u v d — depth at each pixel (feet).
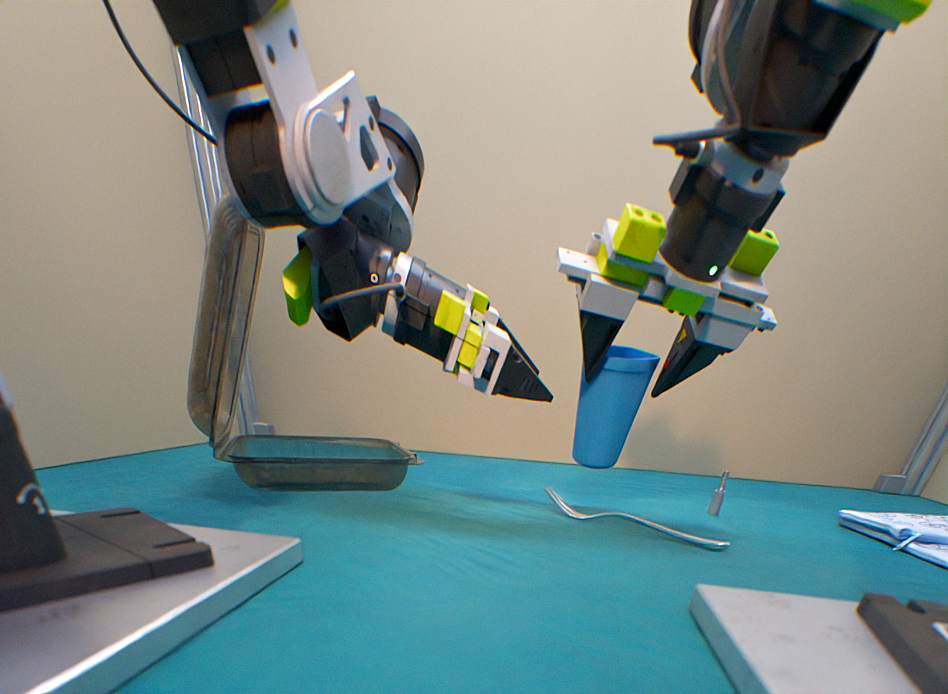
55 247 1.769
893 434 2.445
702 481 2.521
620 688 0.711
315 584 0.992
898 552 1.487
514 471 2.449
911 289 2.156
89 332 1.941
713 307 1.231
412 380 2.722
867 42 0.832
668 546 1.396
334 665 0.721
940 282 2.127
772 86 0.882
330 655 0.746
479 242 2.348
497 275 2.402
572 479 2.336
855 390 2.380
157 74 2.074
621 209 2.193
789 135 0.921
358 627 0.834
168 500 1.526
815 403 2.437
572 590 1.046
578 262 1.185
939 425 2.317
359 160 1.076
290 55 0.899
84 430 1.979
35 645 0.611
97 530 0.927
